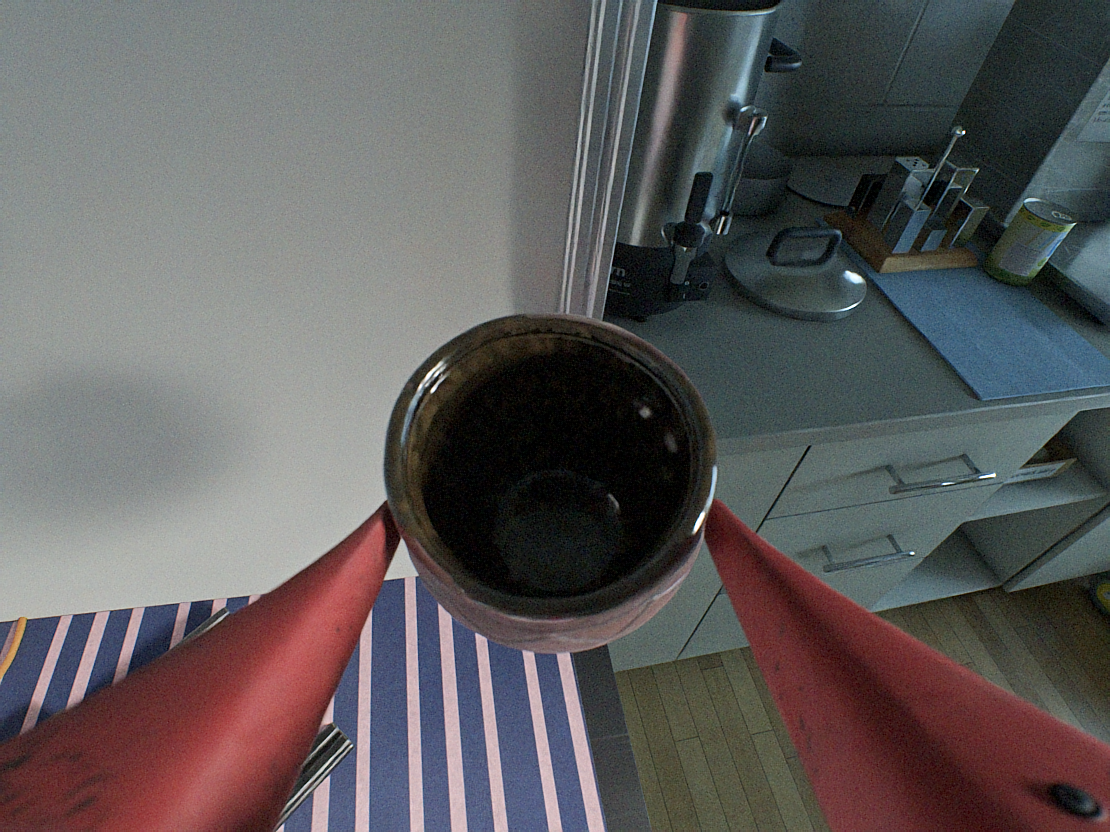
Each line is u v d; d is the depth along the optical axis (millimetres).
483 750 422
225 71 213
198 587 465
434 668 459
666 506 193
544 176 265
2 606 440
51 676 432
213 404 329
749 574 118
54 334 279
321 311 297
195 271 269
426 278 294
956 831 59
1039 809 59
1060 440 1179
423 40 217
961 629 1482
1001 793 61
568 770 417
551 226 284
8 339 277
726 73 561
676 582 153
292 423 351
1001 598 1549
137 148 227
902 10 1044
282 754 84
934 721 72
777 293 816
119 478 360
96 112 215
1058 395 749
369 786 402
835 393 721
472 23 216
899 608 1511
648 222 668
